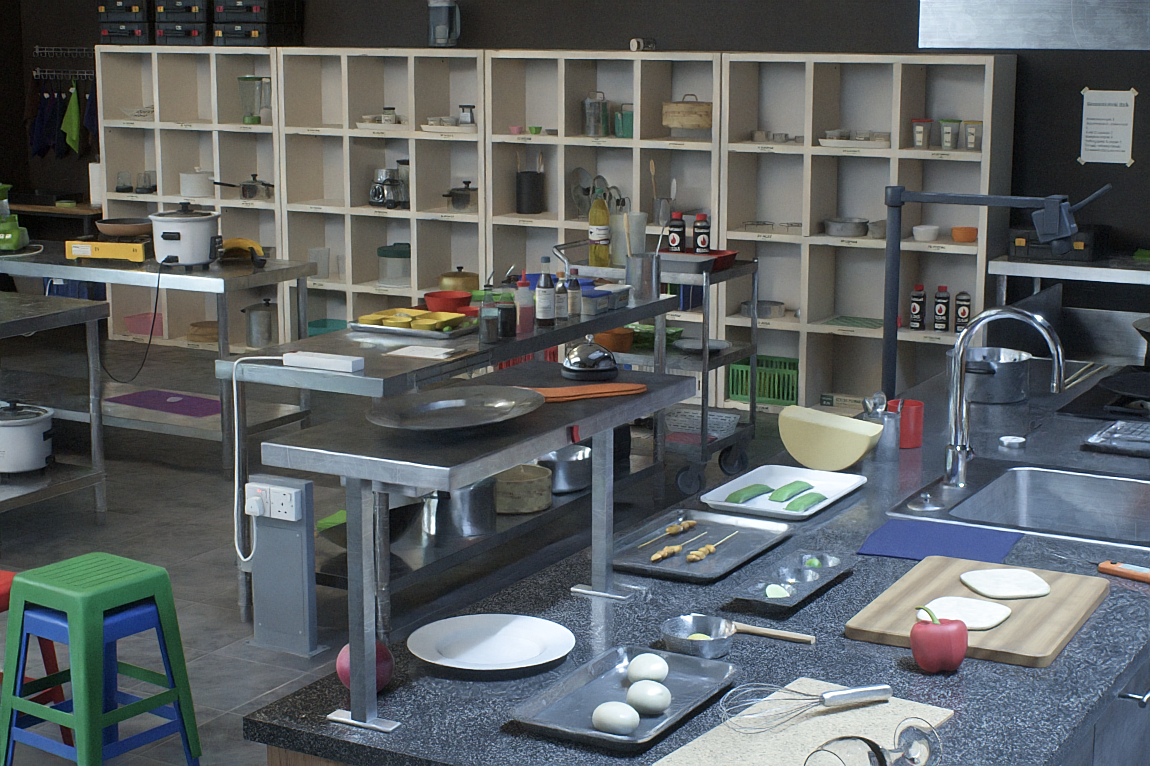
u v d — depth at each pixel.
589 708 2.512
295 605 5.440
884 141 8.240
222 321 7.313
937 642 2.626
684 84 8.995
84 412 7.751
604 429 2.642
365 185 9.779
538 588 3.038
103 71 10.370
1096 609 2.933
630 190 9.231
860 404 8.606
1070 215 4.039
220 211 10.105
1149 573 3.065
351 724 2.456
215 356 10.126
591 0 9.176
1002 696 2.561
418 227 9.519
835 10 8.577
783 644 2.770
